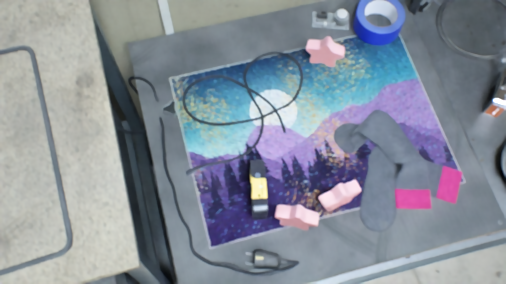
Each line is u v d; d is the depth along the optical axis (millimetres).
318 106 1246
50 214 862
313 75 1278
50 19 1004
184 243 1118
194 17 1303
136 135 1637
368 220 1143
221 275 1094
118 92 1413
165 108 1216
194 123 1222
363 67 1290
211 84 1262
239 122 1219
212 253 1110
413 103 1255
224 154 1195
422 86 1274
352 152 1198
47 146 907
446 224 1147
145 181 1581
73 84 953
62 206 859
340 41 1317
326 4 1360
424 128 1232
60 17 1006
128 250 843
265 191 1103
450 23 1345
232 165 1185
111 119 929
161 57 1288
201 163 1185
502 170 1198
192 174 1175
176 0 1229
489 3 1371
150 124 1220
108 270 831
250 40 1313
